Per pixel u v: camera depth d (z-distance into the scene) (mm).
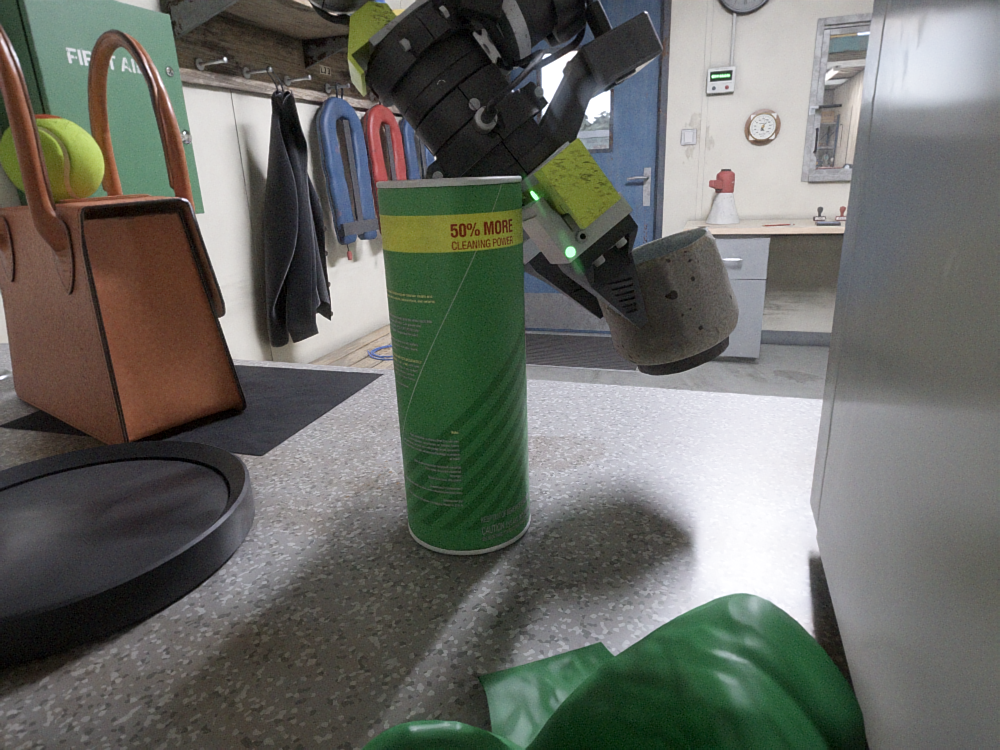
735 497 354
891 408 182
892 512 175
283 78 2067
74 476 377
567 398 516
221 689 234
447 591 284
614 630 256
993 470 116
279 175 1897
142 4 1578
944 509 138
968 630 122
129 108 1395
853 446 225
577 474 388
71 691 236
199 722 221
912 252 173
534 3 322
